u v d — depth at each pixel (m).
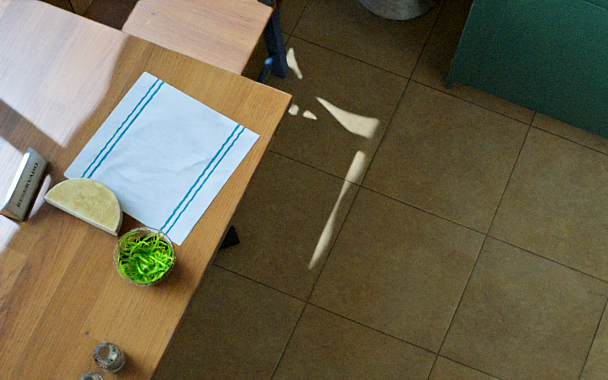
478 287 2.400
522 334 2.360
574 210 2.473
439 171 2.506
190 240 1.666
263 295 2.387
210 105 1.754
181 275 1.645
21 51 1.789
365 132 2.541
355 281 2.402
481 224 2.457
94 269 1.646
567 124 2.556
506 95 2.443
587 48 2.094
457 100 2.576
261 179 2.492
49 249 1.657
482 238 2.444
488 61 2.321
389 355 2.339
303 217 2.458
